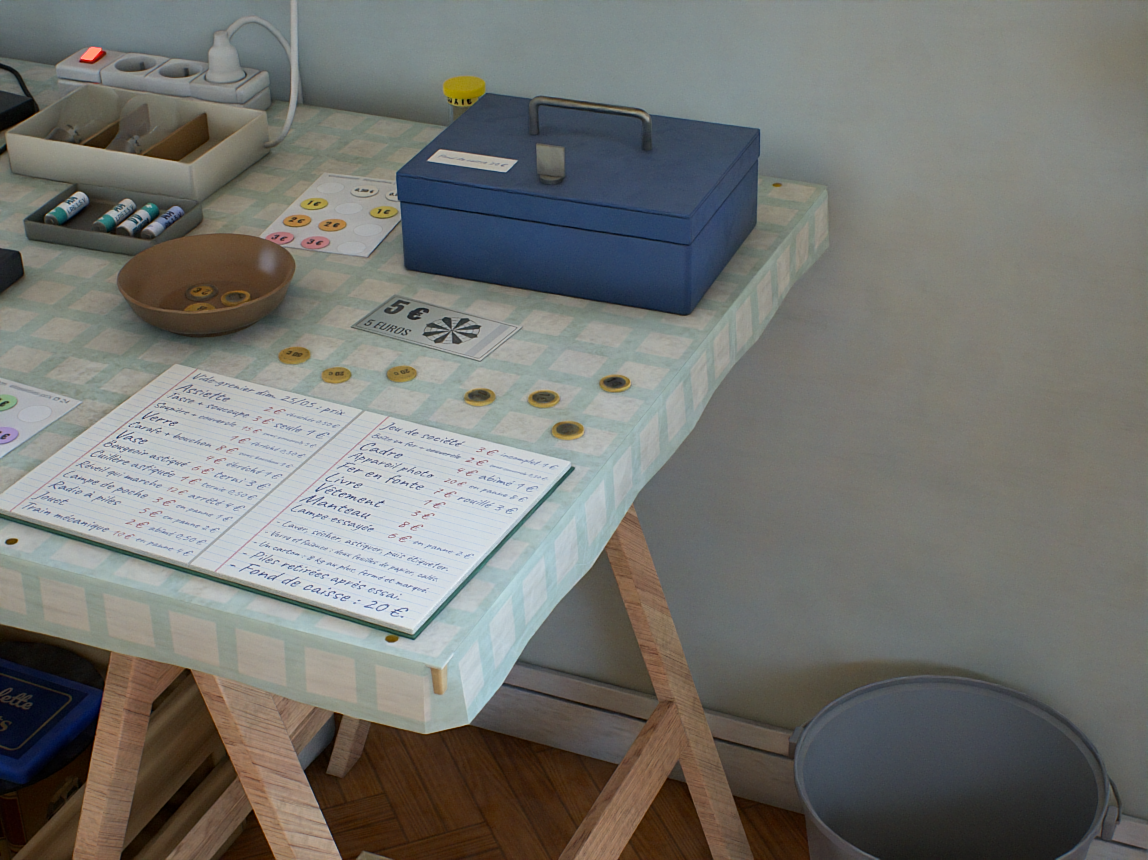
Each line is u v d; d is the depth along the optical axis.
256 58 2.079
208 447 1.485
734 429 2.059
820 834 1.885
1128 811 2.088
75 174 1.889
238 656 1.335
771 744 2.225
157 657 1.369
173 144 1.917
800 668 2.171
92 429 1.510
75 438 1.500
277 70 2.075
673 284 1.641
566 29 1.920
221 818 1.941
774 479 2.069
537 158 1.661
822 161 1.879
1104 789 1.901
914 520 2.024
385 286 1.709
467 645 1.296
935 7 1.766
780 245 1.759
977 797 2.071
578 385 1.563
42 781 2.113
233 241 1.716
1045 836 2.020
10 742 2.051
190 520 1.405
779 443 2.045
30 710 2.094
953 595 2.048
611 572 2.213
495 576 1.353
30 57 2.197
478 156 1.710
